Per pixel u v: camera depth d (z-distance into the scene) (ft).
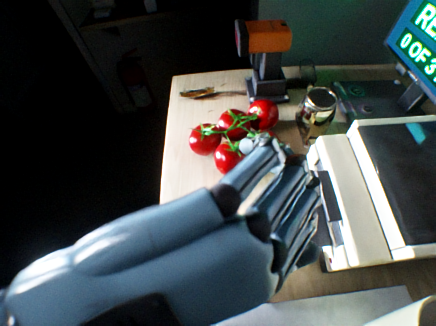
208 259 0.301
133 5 3.235
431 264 1.005
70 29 3.739
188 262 0.299
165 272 0.294
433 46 1.084
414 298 0.938
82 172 4.976
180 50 4.447
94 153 5.243
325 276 1.030
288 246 0.379
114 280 0.287
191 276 0.296
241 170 0.360
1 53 5.922
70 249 0.324
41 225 4.331
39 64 7.081
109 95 5.247
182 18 3.858
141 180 4.757
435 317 0.614
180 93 1.721
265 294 0.361
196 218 0.299
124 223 0.308
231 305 0.337
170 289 0.292
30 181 4.951
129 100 5.525
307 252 0.508
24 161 5.300
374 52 1.899
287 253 0.369
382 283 0.983
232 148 1.243
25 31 6.737
